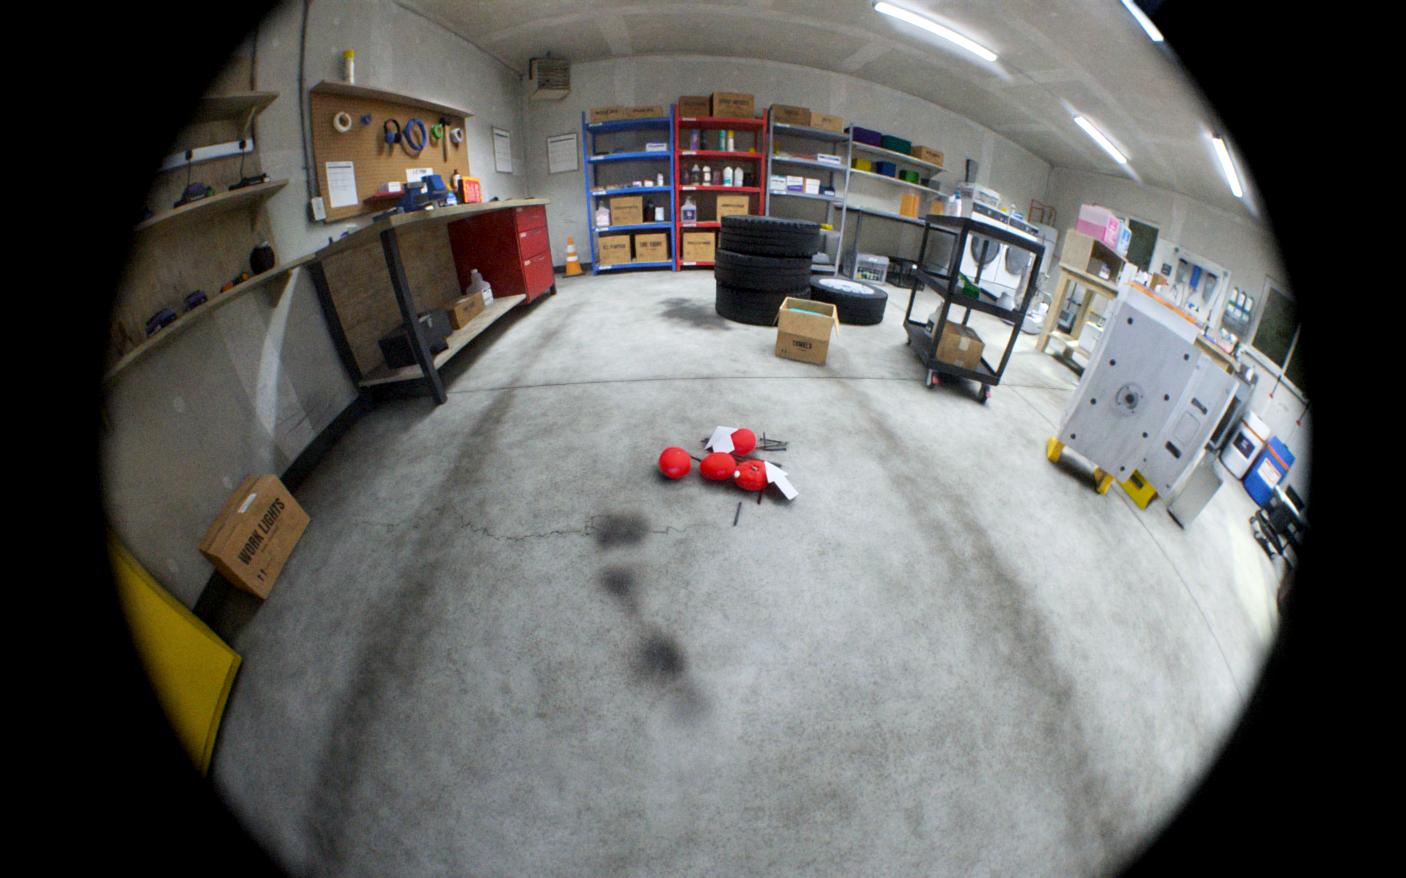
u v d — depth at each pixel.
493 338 2.048
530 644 0.610
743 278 1.970
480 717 0.462
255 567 0.463
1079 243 1.567
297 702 0.311
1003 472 1.033
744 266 1.915
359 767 0.277
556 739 0.458
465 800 0.316
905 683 0.534
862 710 0.505
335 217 0.898
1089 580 0.613
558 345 1.878
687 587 0.750
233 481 0.530
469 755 0.393
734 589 0.746
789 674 0.582
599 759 0.439
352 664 0.456
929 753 0.404
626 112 2.444
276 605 0.477
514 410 1.332
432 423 1.259
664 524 0.897
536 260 2.343
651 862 0.289
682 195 3.374
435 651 0.551
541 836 0.299
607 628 0.660
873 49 1.711
